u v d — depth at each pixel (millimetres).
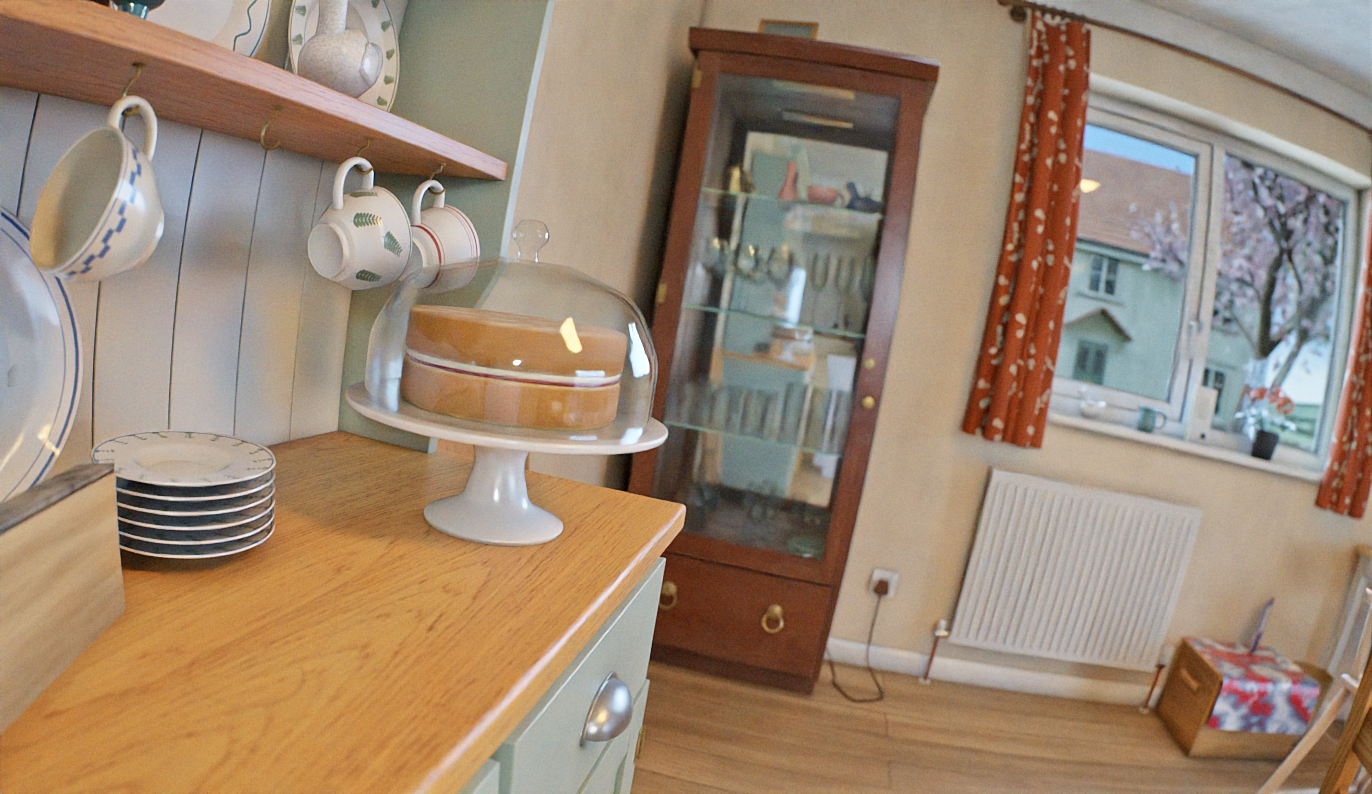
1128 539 2132
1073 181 1983
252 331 701
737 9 2285
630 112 1837
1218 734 1820
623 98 1762
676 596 2170
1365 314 1787
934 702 2209
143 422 569
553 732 500
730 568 2125
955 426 2303
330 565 499
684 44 2182
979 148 2178
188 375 619
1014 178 2057
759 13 2272
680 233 2043
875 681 2318
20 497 266
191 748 264
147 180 333
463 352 552
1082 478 2224
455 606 480
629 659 721
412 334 582
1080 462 2221
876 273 1947
